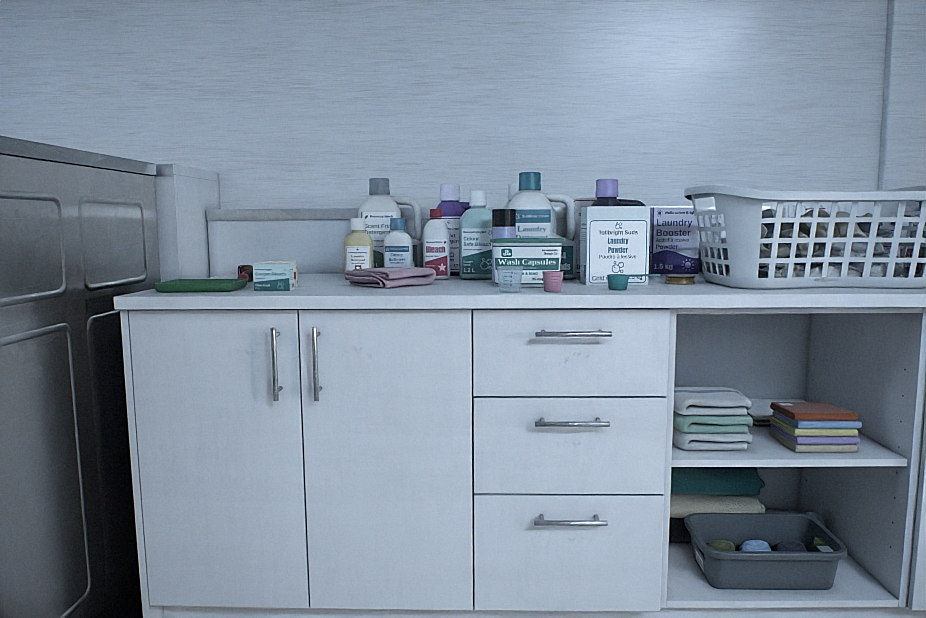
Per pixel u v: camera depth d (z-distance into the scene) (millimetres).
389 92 2274
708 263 1857
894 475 1634
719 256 1824
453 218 2054
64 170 1519
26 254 1390
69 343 1534
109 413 1703
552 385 1550
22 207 1377
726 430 1639
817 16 2206
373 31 2251
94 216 1639
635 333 1530
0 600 1299
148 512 1615
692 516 1847
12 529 1341
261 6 2251
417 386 1559
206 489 1604
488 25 2239
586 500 1581
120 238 1759
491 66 2255
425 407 1564
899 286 1586
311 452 1585
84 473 1592
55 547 1478
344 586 1624
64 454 1515
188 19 2263
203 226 2190
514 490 1583
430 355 1549
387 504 1595
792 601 1618
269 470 1593
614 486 1575
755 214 1546
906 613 1666
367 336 1548
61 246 1507
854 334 1814
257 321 1551
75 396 1554
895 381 1631
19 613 1358
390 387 1561
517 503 1586
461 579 1613
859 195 1536
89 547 1604
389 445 1578
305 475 1592
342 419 1573
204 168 2322
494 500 1587
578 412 1556
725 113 2252
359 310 1541
